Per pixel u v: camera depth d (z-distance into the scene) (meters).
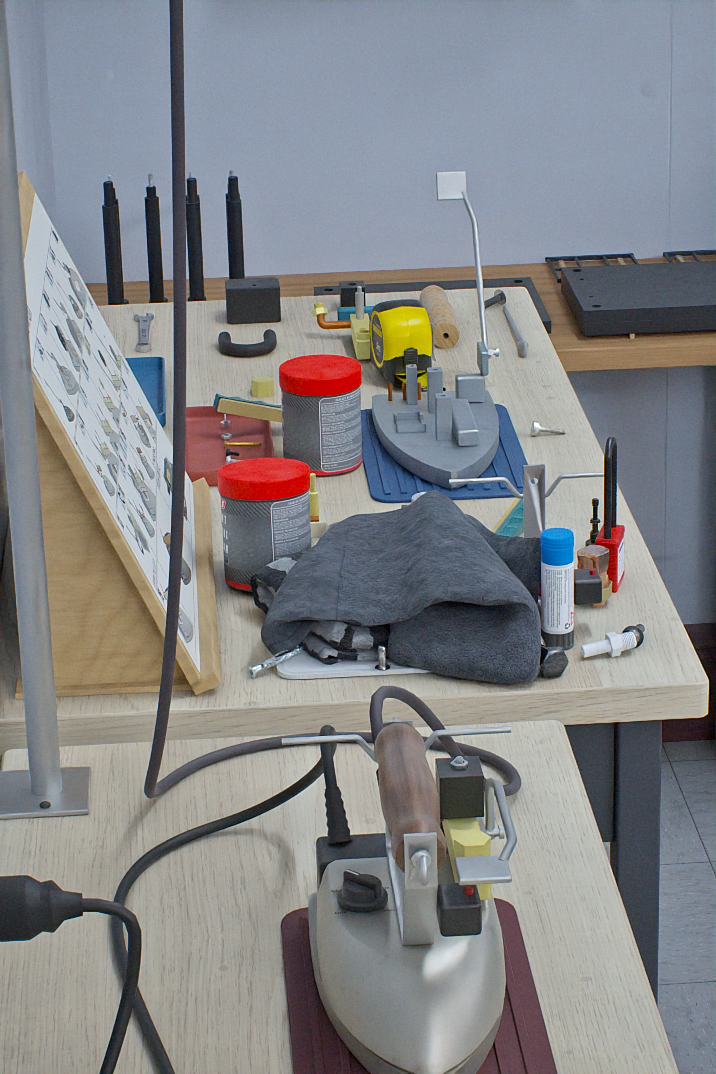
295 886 1.790
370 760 1.963
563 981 1.668
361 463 2.555
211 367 2.844
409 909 1.546
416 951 1.572
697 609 3.913
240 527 2.237
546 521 2.401
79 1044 1.615
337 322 2.916
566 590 2.119
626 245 3.713
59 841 1.858
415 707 1.757
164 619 2.048
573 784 1.918
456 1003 1.549
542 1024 1.616
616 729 2.127
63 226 3.649
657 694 2.074
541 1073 1.566
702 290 3.424
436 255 3.699
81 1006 1.655
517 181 3.670
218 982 1.678
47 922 1.475
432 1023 1.535
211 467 2.548
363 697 2.064
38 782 1.910
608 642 2.119
